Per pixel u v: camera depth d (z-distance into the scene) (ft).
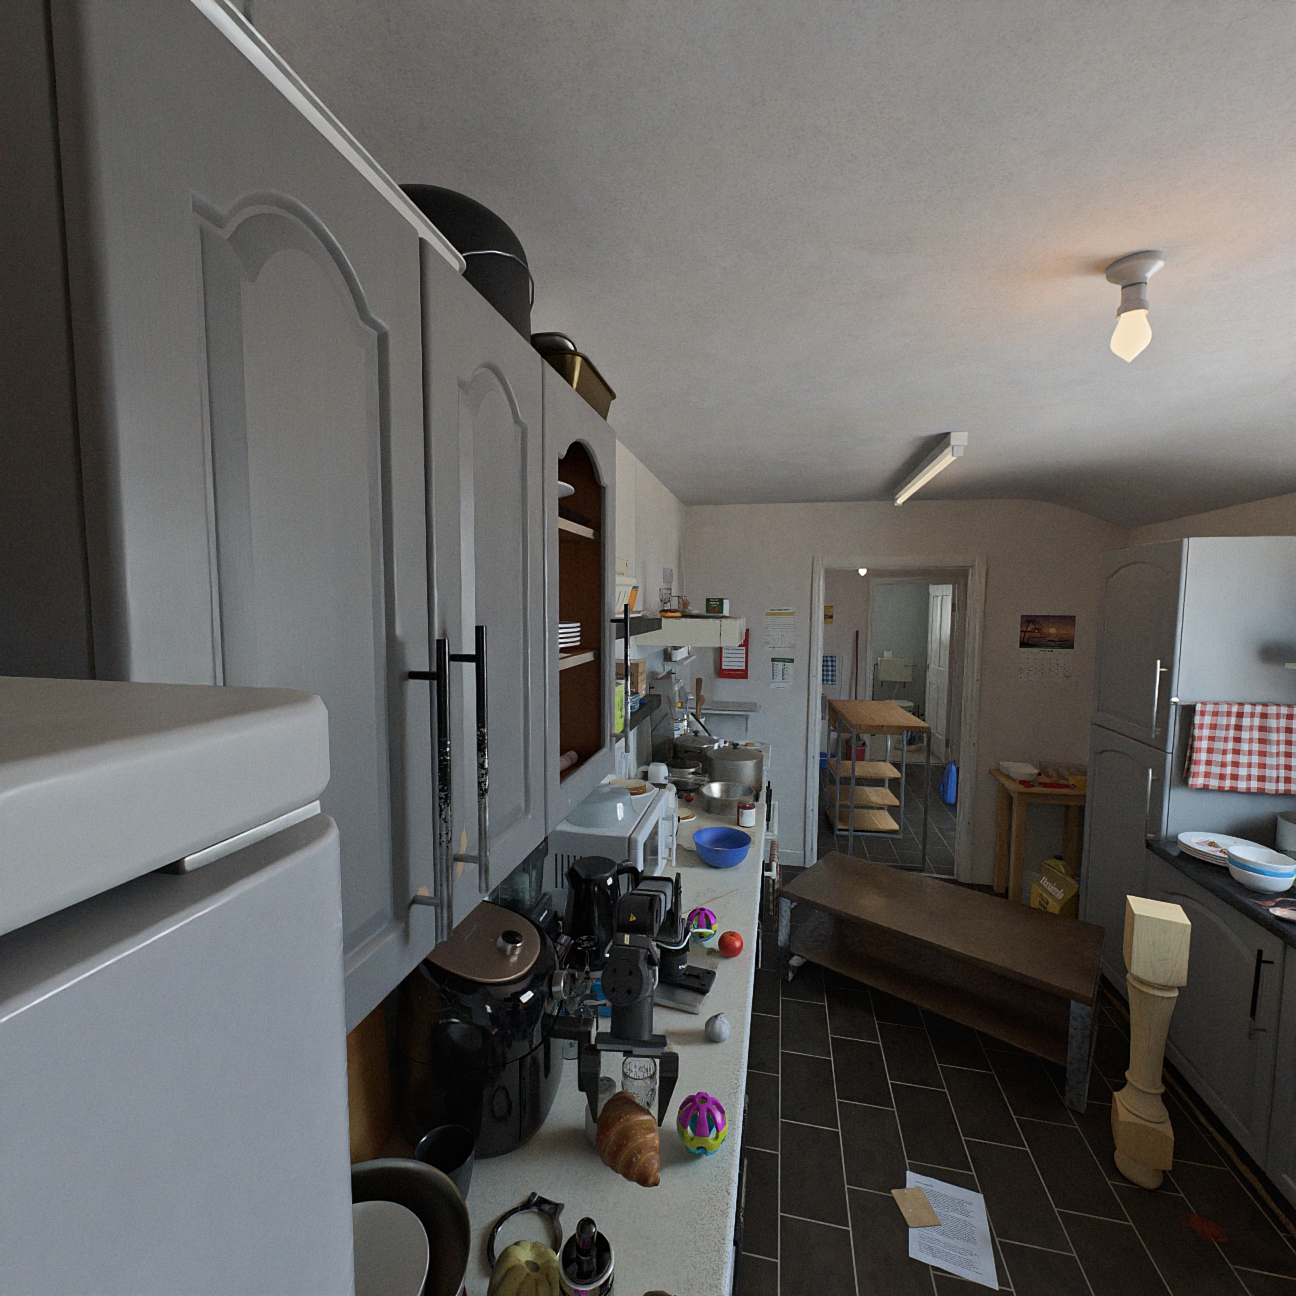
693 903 5.933
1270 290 4.121
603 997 4.315
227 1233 0.373
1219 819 7.504
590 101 2.579
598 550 4.177
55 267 1.020
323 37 2.309
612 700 4.191
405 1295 2.471
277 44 2.342
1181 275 3.925
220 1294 0.369
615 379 5.811
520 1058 3.213
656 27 2.243
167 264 1.128
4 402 1.066
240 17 1.275
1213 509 9.444
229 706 0.418
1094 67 2.372
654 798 6.501
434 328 1.982
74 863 0.293
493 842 2.515
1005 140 2.751
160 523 1.126
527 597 2.771
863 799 15.705
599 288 4.114
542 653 2.943
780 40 2.283
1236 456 7.708
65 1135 0.286
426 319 1.951
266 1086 0.399
